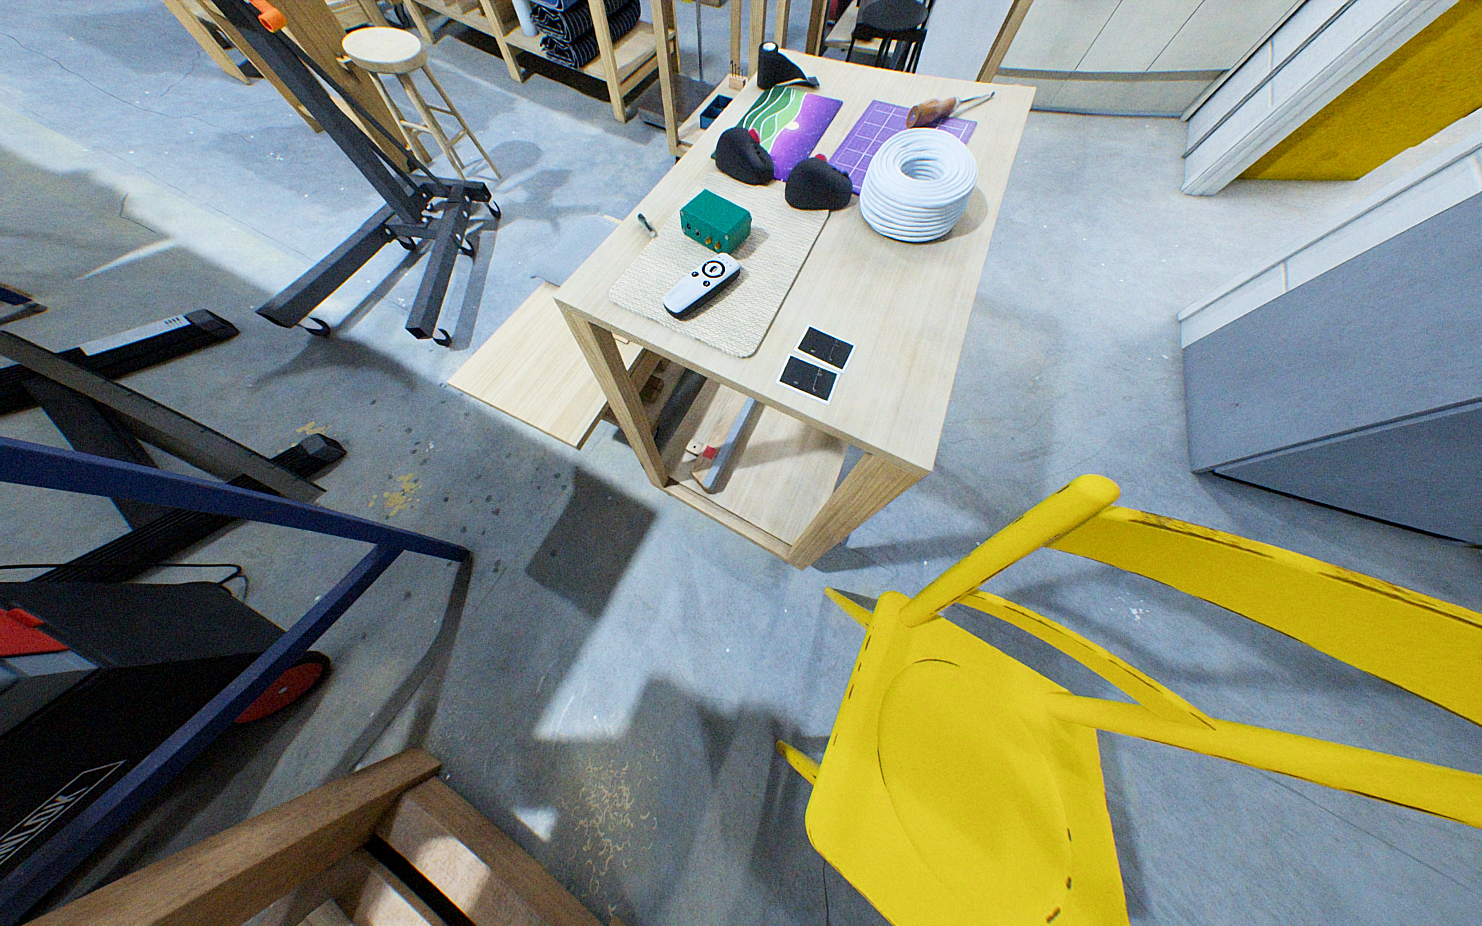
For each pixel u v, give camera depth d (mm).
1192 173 1916
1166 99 2155
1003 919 498
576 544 1163
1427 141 1913
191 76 2356
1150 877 857
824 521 625
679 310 449
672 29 2530
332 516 767
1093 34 2058
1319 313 1197
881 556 1138
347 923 745
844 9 2782
